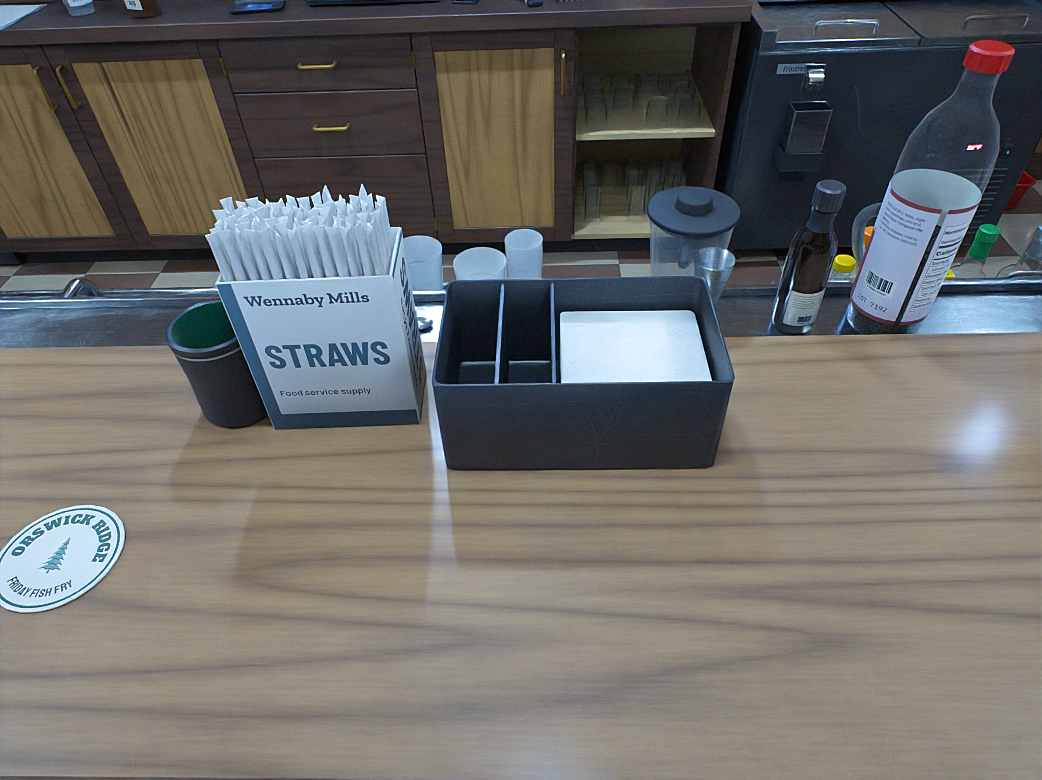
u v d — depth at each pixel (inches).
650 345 24.91
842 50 83.47
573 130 93.36
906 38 82.67
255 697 19.40
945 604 20.64
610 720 18.63
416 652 20.16
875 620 20.36
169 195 100.39
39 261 113.11
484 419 23.01
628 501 23.69
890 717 18.43
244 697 19.41
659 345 24.89
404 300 24.09
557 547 22.50
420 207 100.70
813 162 89.69
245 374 25.45
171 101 91.04
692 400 22.24
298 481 24.81
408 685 19.49
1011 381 27.10
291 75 88.22
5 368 29.76
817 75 84.53
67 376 29.25
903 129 89.92
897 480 23.92
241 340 23.57
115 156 96.43
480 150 94.90
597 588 21.41
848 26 86.04
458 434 23.54
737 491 23.83
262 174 97.60
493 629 20.58
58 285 108.64
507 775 17.76
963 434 25.28
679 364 24.15
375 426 26.59
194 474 25.21
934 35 82.80
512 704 19.02
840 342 29.07
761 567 21.72
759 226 99.99
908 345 28.79
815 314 30.43
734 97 94.70
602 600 21.12
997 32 82.77
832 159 92.88
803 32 85.09
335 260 21.69
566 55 85.98
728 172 98.28
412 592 21.53
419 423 26.52
